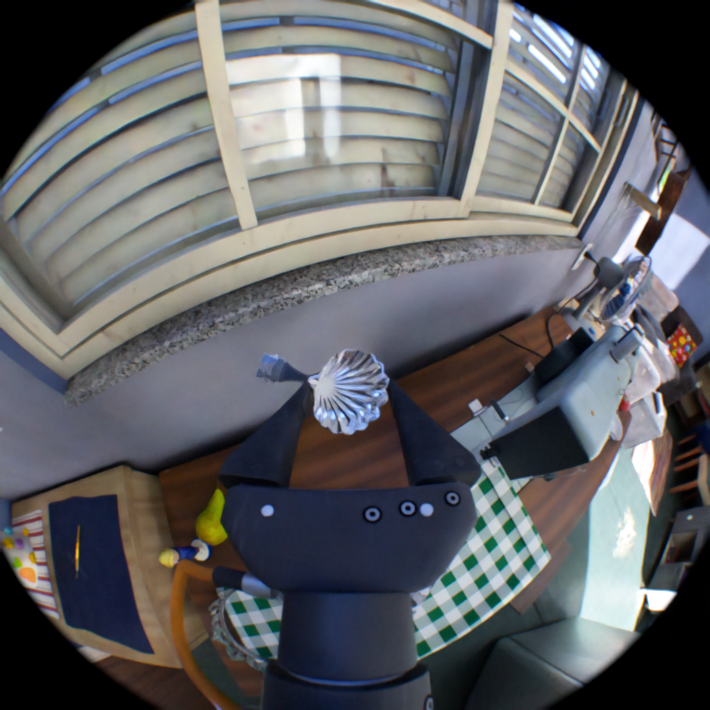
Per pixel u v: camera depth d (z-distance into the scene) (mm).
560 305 765
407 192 250
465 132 166
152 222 156
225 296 211
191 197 153
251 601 223
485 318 514
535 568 228
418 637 190
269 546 66
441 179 237
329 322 291
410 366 538
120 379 172
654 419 661
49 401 127
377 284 271
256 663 140
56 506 188
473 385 443
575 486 303
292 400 160
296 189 203
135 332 180
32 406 108
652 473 743
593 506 780
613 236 503
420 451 113
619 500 741
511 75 92
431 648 171
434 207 230
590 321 721
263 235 185
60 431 164
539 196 290
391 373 520
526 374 456
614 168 193
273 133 141
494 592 221
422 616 214
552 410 178
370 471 357
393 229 235
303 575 57
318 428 398
